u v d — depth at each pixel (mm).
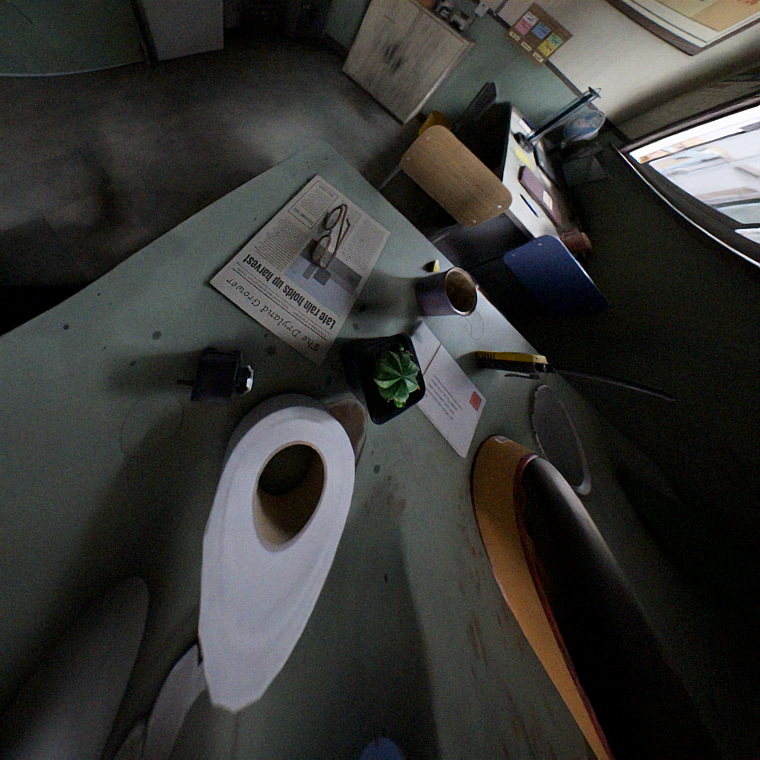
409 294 408
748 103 898
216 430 214
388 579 209
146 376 213
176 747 155
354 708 182
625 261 750
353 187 481
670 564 354
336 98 1904
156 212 924
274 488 207
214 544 150
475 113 1352
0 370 178
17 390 176
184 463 191
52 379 184
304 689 175
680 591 341
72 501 164
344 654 186
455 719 202
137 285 251
